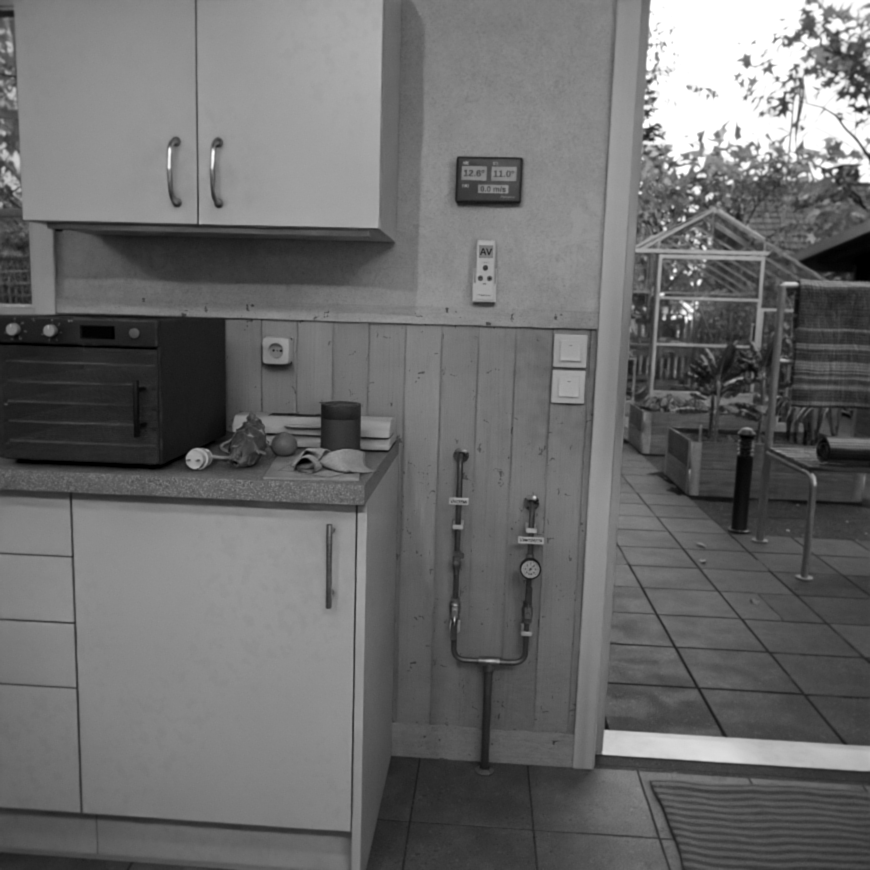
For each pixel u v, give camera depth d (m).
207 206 1.807
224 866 1.829
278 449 1.817
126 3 1.757
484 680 2.209
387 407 2.184
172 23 1.757
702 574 4.065
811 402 4.517
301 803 1.725
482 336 2.140
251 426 1.731
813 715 2.631
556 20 2.019
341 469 1.657
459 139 2.075
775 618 3.489
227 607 1.674
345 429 1.810
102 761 1.743
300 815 1.729
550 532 2.202
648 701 2.693
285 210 1.797
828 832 2.016
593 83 2.034
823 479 5.788
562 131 2.055
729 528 4.942
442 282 2.129
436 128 2.075
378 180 1.774
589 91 2.038
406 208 2.108
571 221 2.085
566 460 2.171
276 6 1.737
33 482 1.622
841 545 4.677
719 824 2.035
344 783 1.712
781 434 6.526
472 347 2.145
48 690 1.728
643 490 6.011
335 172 1.778
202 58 1.763
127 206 1.819
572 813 2.072
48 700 1.731
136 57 1.772
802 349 4.495
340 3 1.728
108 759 1.741
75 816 1.839
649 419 7.592
